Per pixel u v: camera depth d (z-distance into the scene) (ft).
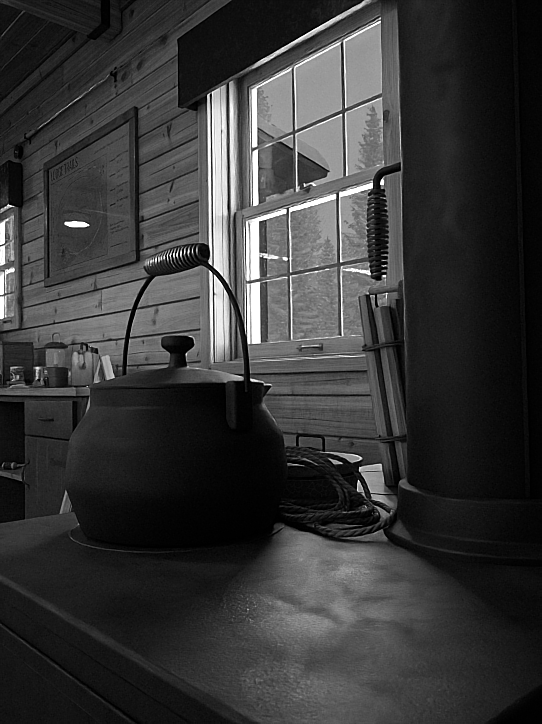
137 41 9.673
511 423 1.560
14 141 13.290
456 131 1.630
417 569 1.467
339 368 6.538
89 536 1.793
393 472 2.585
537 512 1.522
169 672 0.968
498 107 1.587
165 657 1.019
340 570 1.469
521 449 1.556
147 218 9.419
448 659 0.995
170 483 1.646
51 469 8.361
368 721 0.818
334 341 7.117
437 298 1.663
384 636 1.088
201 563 1.544
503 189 1.579
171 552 1.648
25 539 1.812
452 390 1.627
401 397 2.578
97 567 1.524
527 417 1.549
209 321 8.166
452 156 1.635
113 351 10.132
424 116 1.703
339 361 6.539
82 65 11.021
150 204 9.358
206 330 8.211
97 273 10.546
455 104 1.632
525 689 0.895
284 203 7.734
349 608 1.224
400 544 1.680
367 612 1.201
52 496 8.330
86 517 1.757
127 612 1.222
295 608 1.228
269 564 1.526
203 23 7.948
